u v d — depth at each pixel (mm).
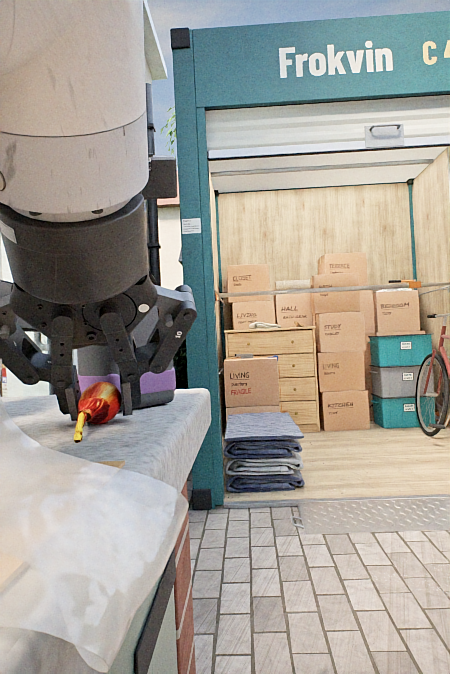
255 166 4596
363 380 4402
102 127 207
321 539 2128
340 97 2575
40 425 362
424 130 2614
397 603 1594
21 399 561
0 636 98
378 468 3118
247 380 3701
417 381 4314
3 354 305
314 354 4395
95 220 238
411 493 2606
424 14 2564
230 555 2014
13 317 298
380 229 5255
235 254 5311
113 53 194
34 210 222
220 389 4598
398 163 4622
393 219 5251
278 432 2842
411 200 5227
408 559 1899
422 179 4913
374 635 1434
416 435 4053
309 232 5283
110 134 211
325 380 4422
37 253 240
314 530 2214
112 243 246
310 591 1695
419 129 2615
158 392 436
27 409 464
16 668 95
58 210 222
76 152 208
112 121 209
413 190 5181
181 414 386
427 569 1817
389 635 1430
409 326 4825
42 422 377
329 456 3489
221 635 1468
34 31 168
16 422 383
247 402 3701
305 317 4844
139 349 346
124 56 199
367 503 2491
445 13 2559
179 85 2608
